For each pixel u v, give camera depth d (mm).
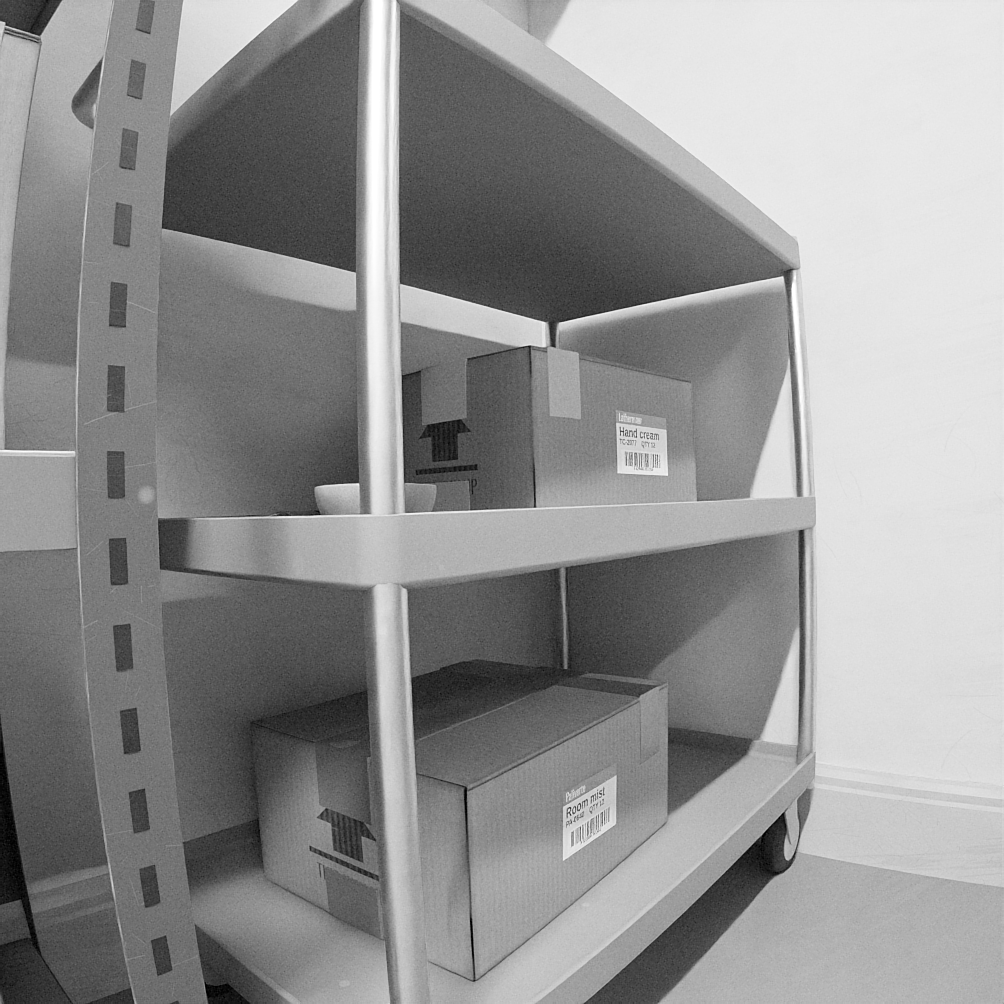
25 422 656
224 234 753
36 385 665
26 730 640
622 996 685
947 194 846
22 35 319
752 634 1047
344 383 966
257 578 458
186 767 771
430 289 1008
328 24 413
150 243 313
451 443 731
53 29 654
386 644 383
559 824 615
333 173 628
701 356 1098
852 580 950
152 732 307
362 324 387
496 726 665
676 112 1110
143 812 299
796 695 1001
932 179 858
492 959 533
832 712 965
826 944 736
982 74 797
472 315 1163
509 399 674
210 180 619
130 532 305
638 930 566
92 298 292
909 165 877
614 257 892
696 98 1085
